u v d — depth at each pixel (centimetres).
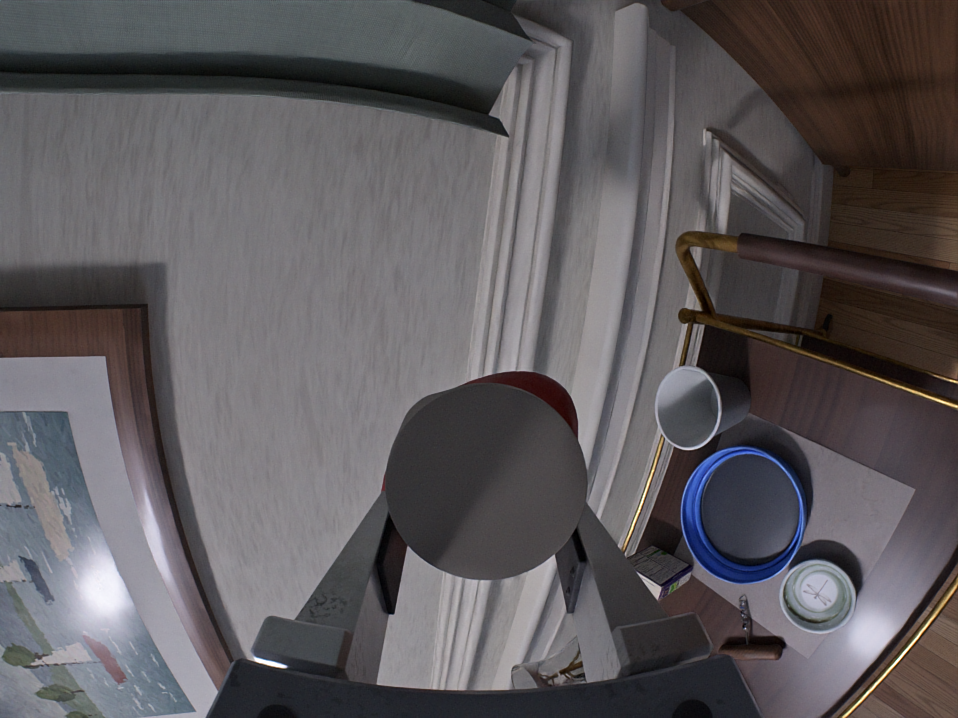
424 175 34.6
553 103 35.7
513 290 40.7
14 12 10.1
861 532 28.0
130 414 25.6
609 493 61.0
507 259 38.8
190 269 27.3
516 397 10.3
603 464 56.1
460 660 55.3
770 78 47.6
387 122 31.5
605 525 63.6
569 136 40.1
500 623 59.4
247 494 34.6
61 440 22.9
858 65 33.8
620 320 45.1
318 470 37.7
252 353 31.9
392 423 40.1
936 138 39.3
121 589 27.8
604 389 46.8
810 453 34.9
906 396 25.3
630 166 40.2
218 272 28.6
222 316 29.8
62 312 20.6
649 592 7.9
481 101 28.3
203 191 26.0
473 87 27.0
